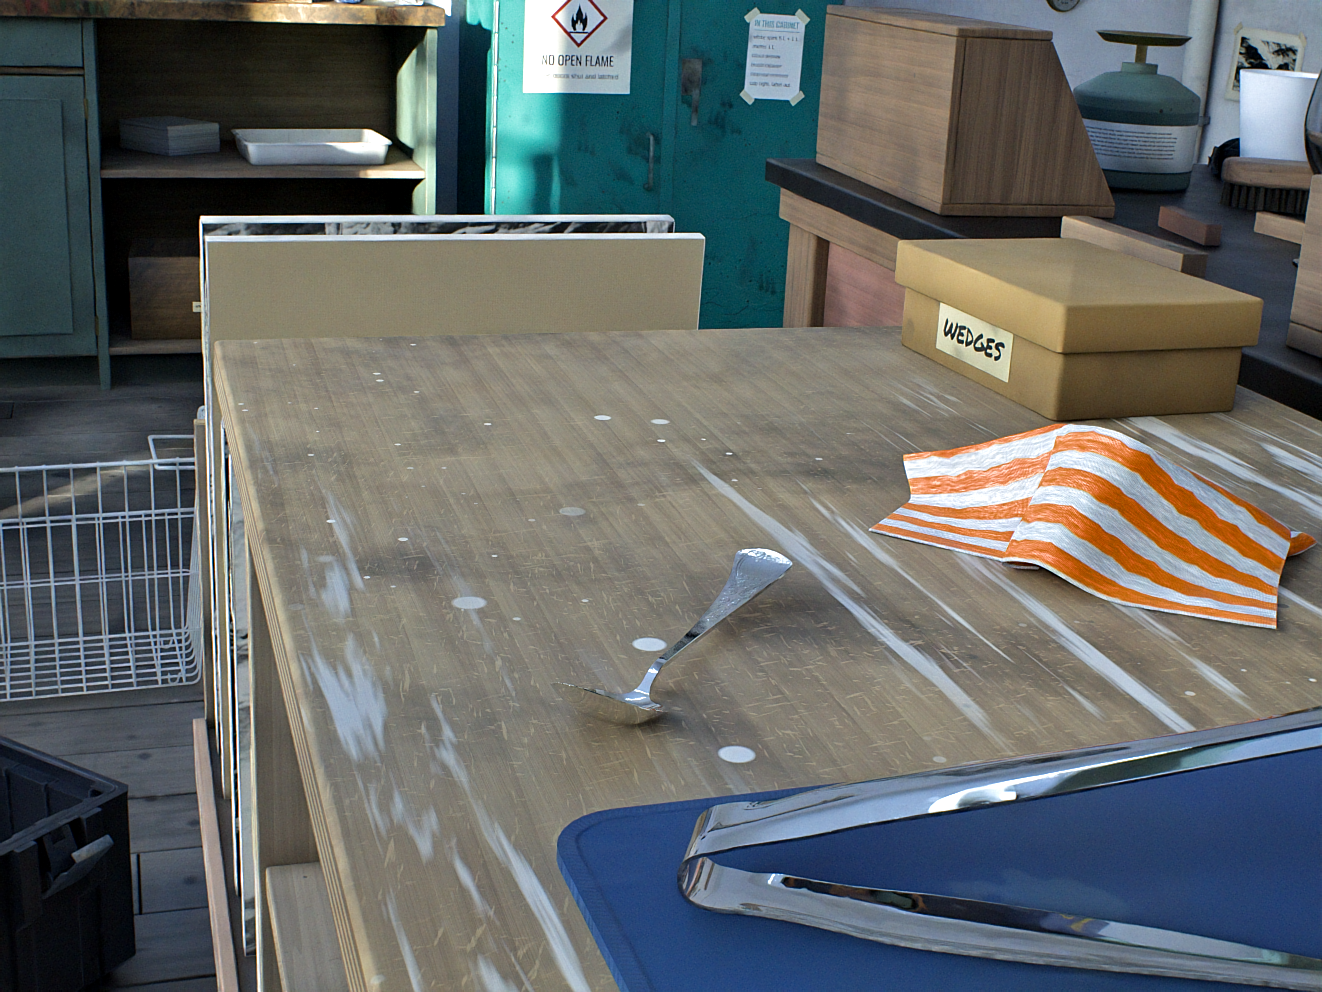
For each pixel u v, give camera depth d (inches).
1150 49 207.67
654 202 173.99
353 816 16.02
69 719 95.77
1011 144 52.32
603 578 22.16
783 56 173.16
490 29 166.69
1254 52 200.49
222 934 50.66
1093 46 205.33
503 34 164.35
